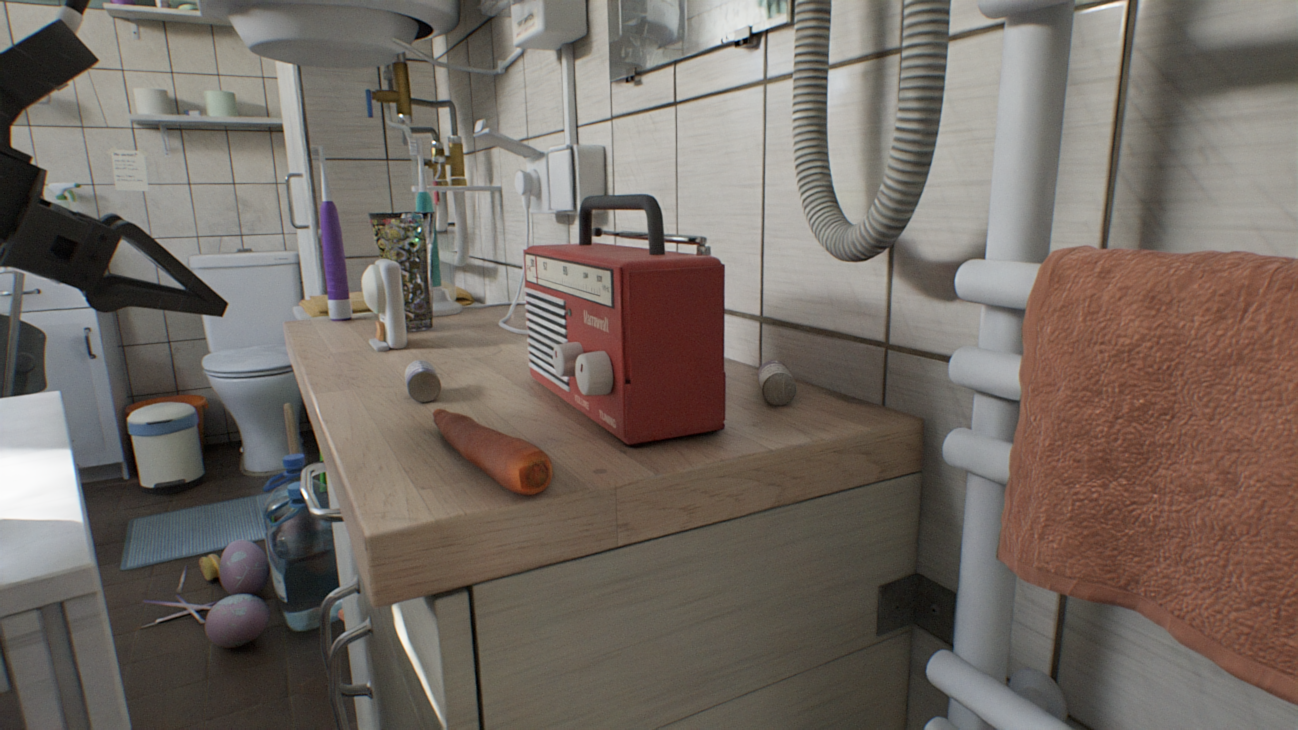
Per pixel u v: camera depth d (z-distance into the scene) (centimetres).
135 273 296.3
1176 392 29.4
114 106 283.0
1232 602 28.1
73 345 265.0
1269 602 27.0
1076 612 45.5
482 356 78.0
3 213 41.5
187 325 308.1
